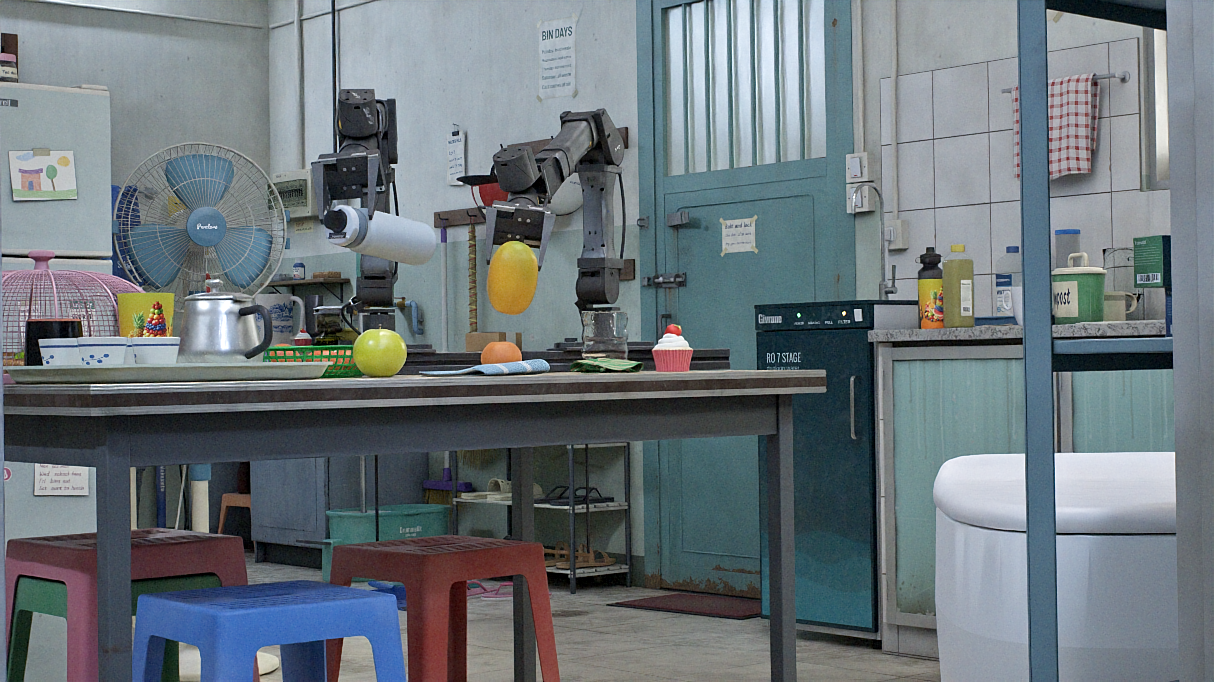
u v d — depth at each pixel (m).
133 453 2.384
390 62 7.625
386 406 2.582
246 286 4.800
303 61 8.114
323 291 8.002
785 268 5.995
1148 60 5.021
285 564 7.441
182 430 2.429
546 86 6.879
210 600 2.619
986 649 2.123
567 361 3.567
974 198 5.418
